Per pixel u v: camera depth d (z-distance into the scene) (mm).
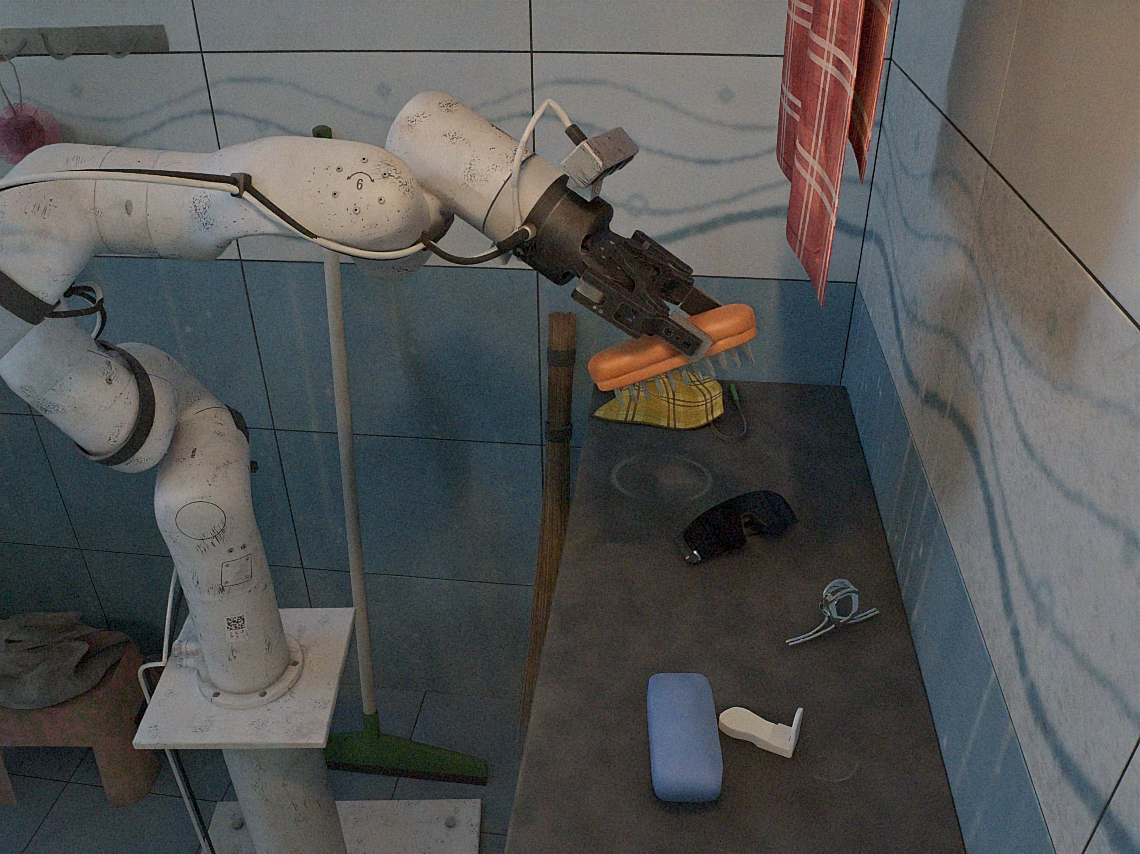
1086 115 572
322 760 1212
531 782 773
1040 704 596
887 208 1126
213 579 984
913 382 966
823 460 1174
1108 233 537
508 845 723
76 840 1558
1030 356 650
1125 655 489
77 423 863
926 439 906
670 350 705
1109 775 496
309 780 1181
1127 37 519
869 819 737
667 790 718
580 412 1462
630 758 793
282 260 1387
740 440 1215
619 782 772
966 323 799
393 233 666
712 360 1387
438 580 1684
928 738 804
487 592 1685
